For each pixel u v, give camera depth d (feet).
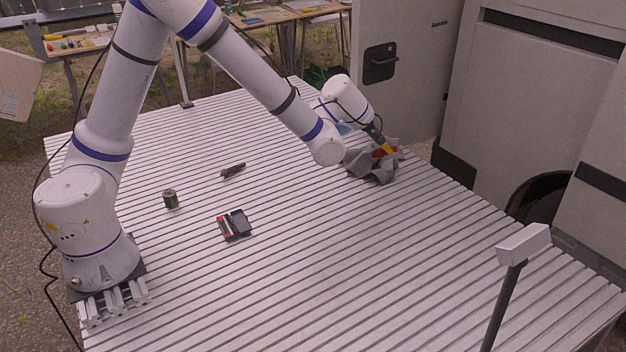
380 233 4.542
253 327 3.644
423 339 3.512
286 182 5.315
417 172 5.447
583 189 5.856
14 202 9.822
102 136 3.792
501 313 2.296
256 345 3.491
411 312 3.727
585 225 6.007
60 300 7.540
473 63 7.145
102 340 3.557
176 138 6.243
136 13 3.326
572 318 3.658
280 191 5.167
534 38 6.156
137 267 4.003
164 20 3.025
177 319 3.744
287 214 4.832
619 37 5.217
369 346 3.486
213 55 3.257
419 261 4.210
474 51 7.050
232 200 5.040
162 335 3.585
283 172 5.494
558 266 4.133
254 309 3.778
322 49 17.615
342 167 5.565
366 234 4.533
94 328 3.650
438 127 8.550
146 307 3.816
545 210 6.962
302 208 4.918
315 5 13.433
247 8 23.156
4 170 10.894
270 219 4.753
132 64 3.508
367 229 4.641
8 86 10.666
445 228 4.635
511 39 6.415
